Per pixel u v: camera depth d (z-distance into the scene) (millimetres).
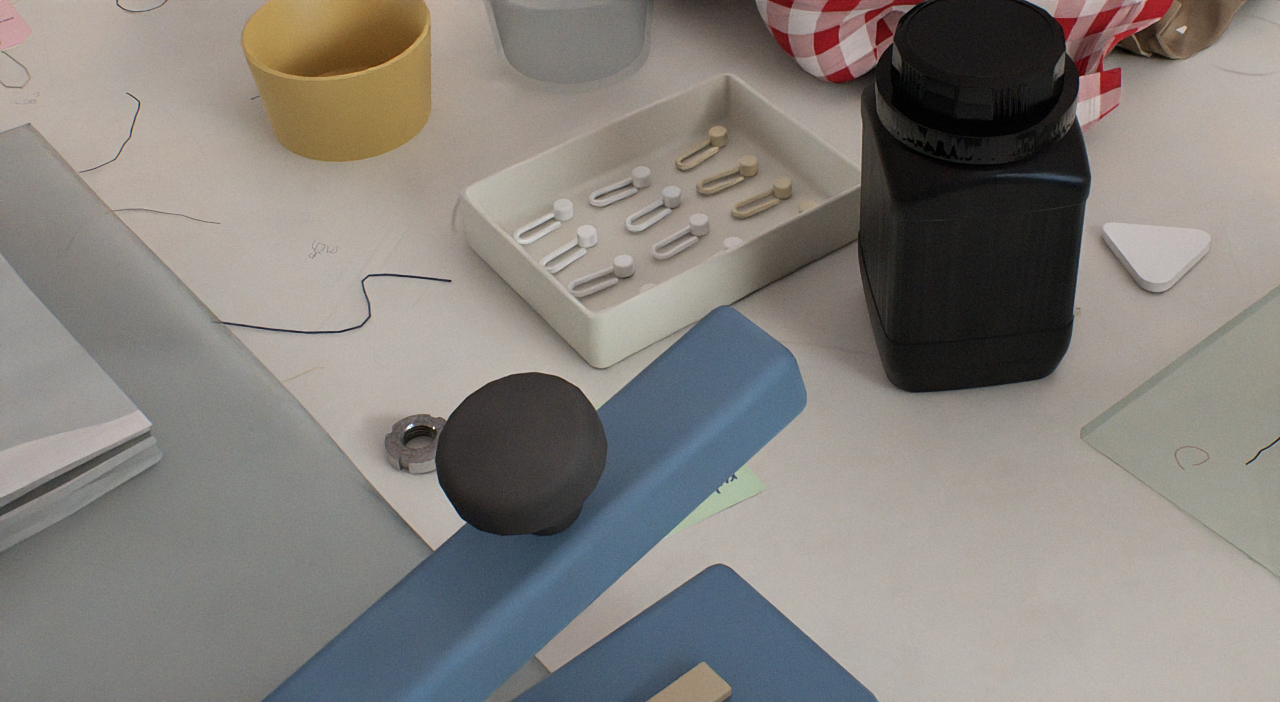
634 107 898
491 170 861
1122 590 656
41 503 681
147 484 711
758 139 865
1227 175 842
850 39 884
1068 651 636
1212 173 843
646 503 467
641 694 564
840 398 736
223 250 821
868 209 724
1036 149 662
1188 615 647
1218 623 644
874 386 741
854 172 807
